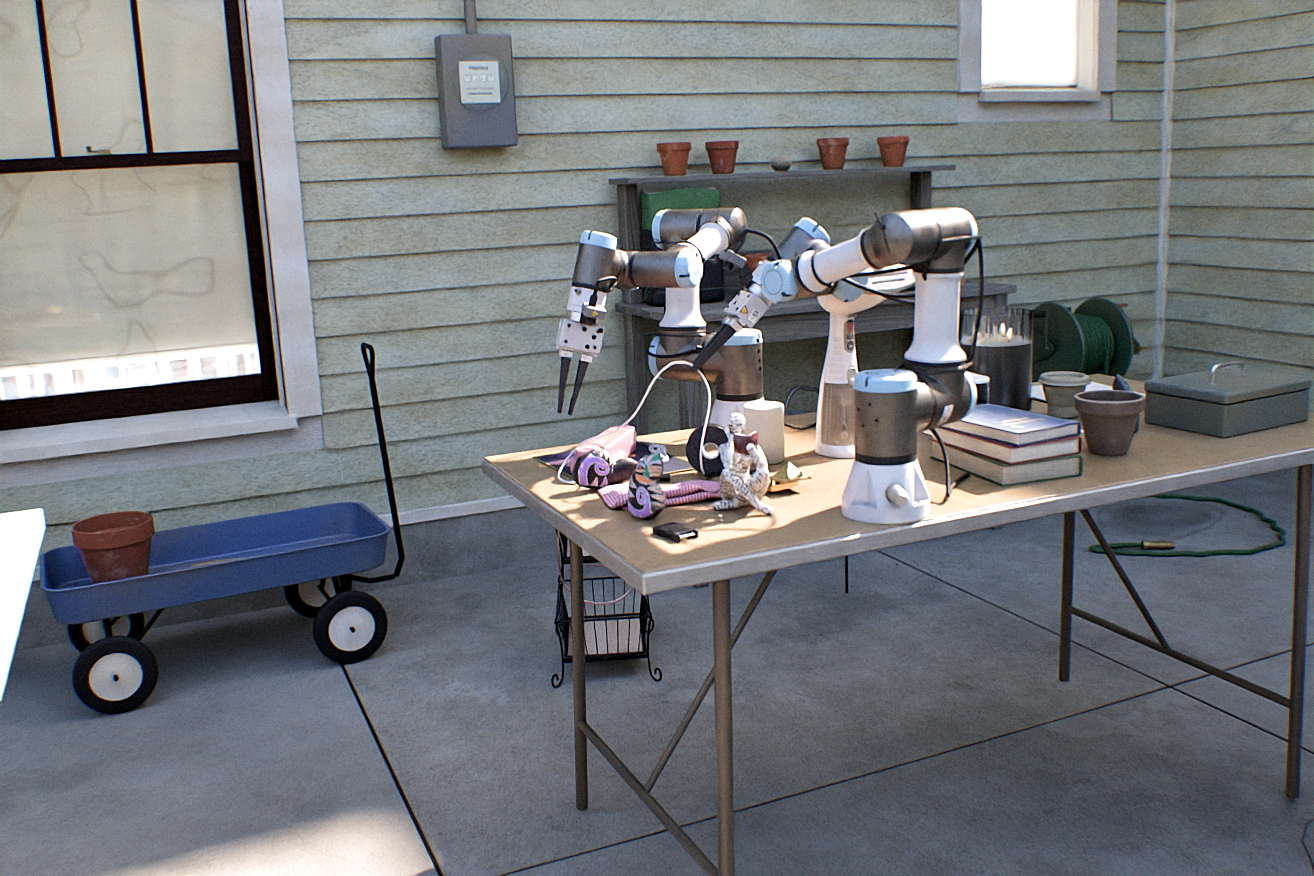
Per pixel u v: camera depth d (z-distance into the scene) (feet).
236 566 9.773
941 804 7.621
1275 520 13.160
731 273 13.106
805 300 12.126
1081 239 15.220
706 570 5.092
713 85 12.788
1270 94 14.006
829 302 6.521
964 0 13.827
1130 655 9.764
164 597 9.566
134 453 11.115
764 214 13.322
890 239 5.349
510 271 12.248
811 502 5.907
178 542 10.744
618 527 5.630
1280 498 13.993
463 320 12.131
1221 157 14.786
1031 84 14.830
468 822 7.665
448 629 11.064
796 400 13.932
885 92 13.700
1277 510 13.527
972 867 6.906
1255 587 11.146
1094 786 7.735
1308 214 13.761
